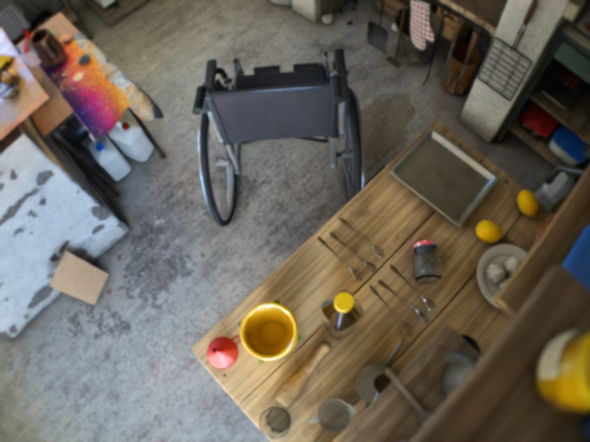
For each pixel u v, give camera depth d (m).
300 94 1.372
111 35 2.765
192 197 2.172
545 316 0.308
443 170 1.169
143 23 2.775
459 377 0.588
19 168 1.339
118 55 2.665
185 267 2.026
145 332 1.916
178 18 2.752
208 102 1.393
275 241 2.040
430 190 1.148
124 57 2.649
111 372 1.851
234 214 2.114
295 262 1.105
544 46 1.441
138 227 2.132
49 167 1.450
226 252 2.039
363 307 1.045
